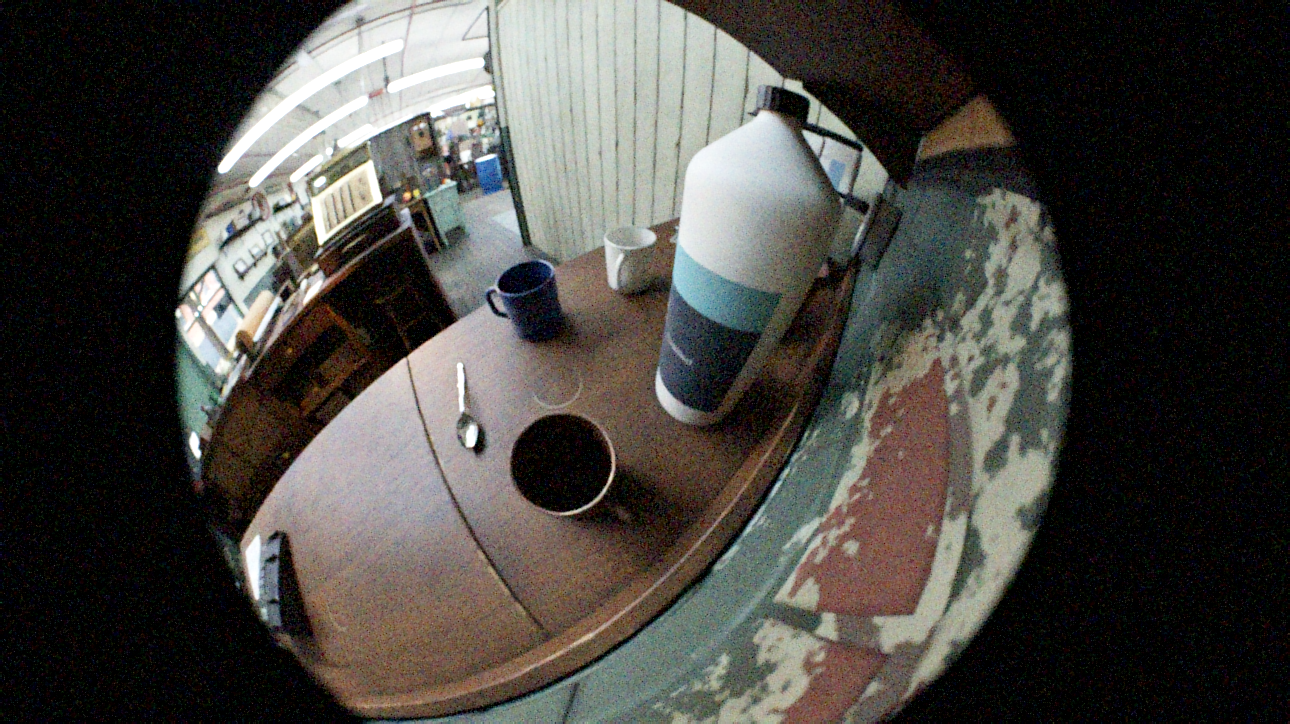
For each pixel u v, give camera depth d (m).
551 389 0.301
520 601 0.156
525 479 0.180
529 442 0.191
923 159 0.087
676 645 0.069
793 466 0.167
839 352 0.247
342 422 0.247
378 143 1.282
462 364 0.320
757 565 0.090
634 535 0.202
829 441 0.134
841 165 0.254
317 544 0.112
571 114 0.961
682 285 0.164
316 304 0.562
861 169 0.362
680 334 0.189
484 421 0.272
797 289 0.122
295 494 0.140
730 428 0.267
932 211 0.076
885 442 0.067
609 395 0.296
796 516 0.099
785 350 0.337
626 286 0.397
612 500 0.160
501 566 0.175
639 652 0.079
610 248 0.354
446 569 0.161
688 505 0.218
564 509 0.213
